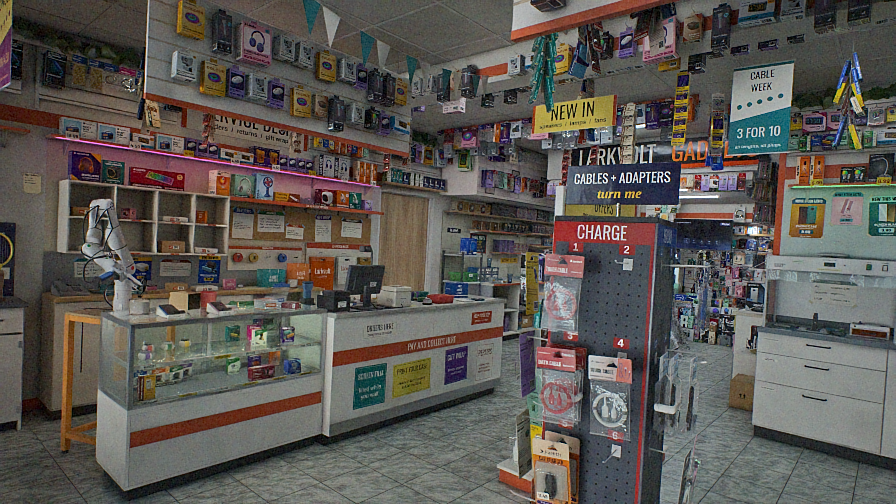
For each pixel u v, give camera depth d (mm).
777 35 2764
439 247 7257
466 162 6761
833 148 4197
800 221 4419
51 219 3916
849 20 2364
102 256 2871
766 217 4631
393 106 3928
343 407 3559
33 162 3816
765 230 9444
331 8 3261
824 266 3878
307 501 2776
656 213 9776
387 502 2810
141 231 4376
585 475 1300
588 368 1298
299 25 3554
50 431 3517
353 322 3582
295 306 3394
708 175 5950
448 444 3660
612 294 1266
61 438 3191
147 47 2642
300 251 5543
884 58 3576
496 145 6131
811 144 4251
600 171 1411
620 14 1428
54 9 3504
